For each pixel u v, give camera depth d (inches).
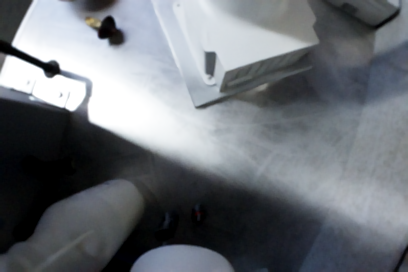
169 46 10.21
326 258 8.94
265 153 10.35
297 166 10.37
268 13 6.51
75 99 10.29
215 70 8.57
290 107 10.29
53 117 8.89
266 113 10.30
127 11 10.14
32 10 10.10
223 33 6.92
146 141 10.34
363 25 10.12
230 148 10.35
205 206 9.75
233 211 10.44
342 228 8.81
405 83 7.27
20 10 24.41
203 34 6.92
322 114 10.29
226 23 6.88
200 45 7.23
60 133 9.89
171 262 4.40
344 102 10.27
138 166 10.38
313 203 10.43
